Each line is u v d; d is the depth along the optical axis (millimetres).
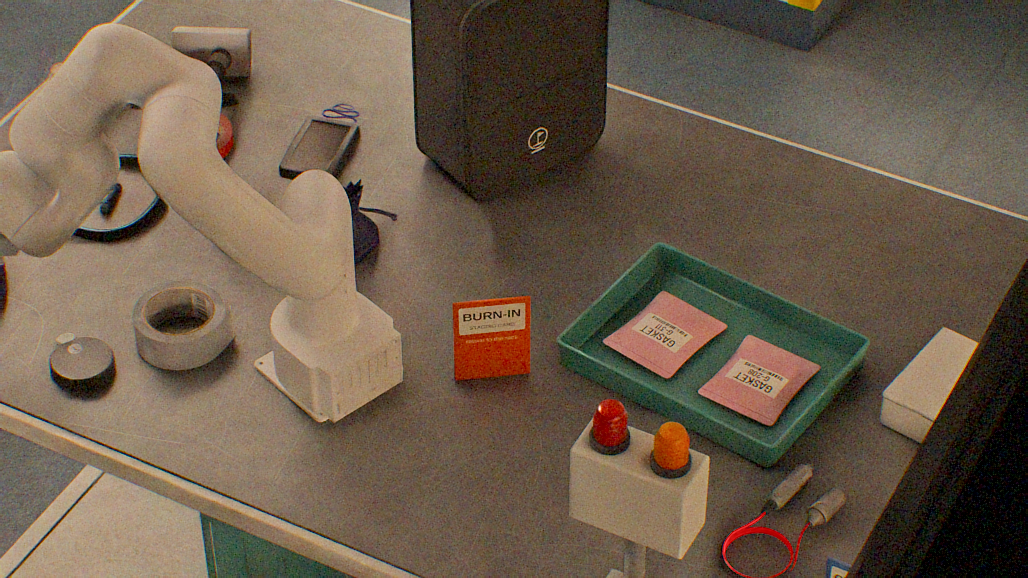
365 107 3171
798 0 4622
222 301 2819
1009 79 4622
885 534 353
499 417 2736
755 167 3073
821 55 4683
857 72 4641
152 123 2451
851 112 4547
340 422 2732
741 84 4614
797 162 3080
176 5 3348
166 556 3433
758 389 2739
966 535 354
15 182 2579
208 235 2491
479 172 2983
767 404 2725
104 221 2999
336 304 2685
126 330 2849
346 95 3191
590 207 3015
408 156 3093
